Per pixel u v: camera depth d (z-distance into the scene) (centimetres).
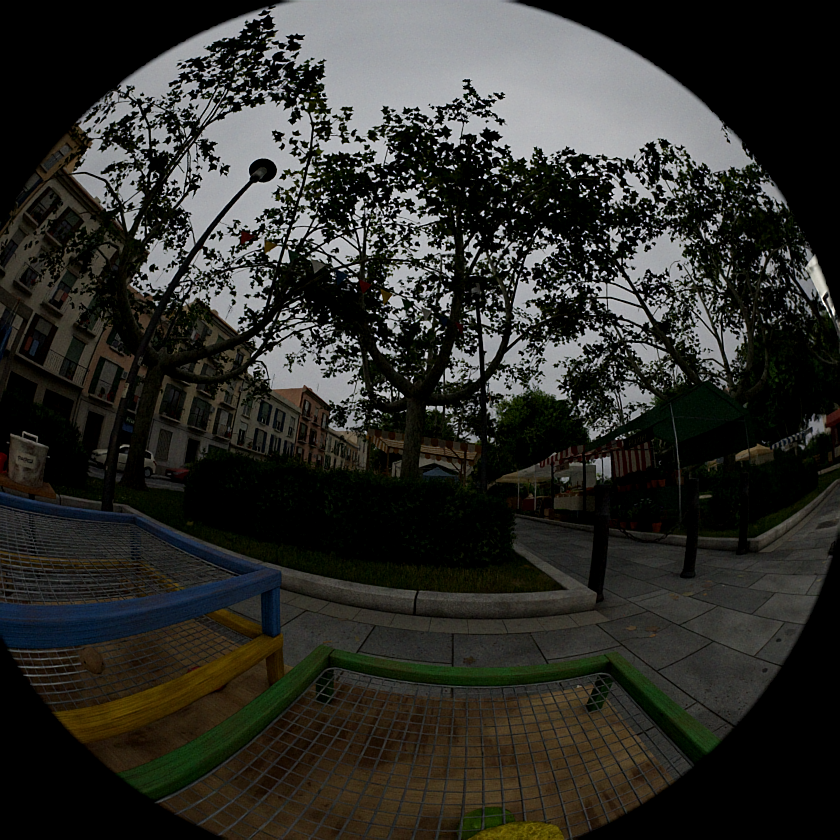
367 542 231.3
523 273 528.0
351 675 72.1
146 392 391.9
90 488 213.1
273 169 283.1
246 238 263.1
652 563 174.9
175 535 27.1
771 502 118.3
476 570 203.6
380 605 140.1
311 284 501.1
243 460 288.1
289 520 242.8
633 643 66.0
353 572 184.6
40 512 11.5
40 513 11.5
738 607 38.5
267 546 220.8
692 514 124.3
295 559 197.5
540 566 201.6
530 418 2429.8
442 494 221.6
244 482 261.4
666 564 158.3
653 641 60.0
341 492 236.9
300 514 241.7
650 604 96.8
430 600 136.6
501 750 11.2
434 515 226.0
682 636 51.0
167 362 416.0
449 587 156.3
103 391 945.7
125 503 223.5
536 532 545.6
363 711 18.5
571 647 81.1
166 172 212.1
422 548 224.4
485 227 403.4
